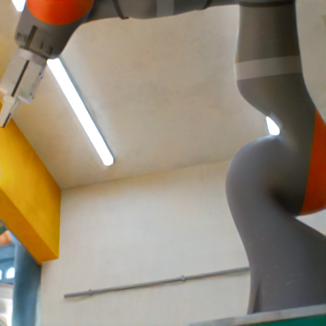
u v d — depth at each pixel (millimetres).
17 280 4025
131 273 3913
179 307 3743
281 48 1441
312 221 3824
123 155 4073
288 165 1443
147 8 1432
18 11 3074
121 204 4162
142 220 4073
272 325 1170
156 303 3786
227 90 3659
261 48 1439
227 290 3731
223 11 3214
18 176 3695
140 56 3425
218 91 3662
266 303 1290
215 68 3520
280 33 1431
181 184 4139
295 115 1450
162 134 3932
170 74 3540
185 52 3418
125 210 4134
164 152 4069
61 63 3409
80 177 4230
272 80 1445
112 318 3798
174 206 4073
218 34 3331
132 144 3992
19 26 1411
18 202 3634
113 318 3797
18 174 3699
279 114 1457
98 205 4195
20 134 3824
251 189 1439
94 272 3969
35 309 3941
